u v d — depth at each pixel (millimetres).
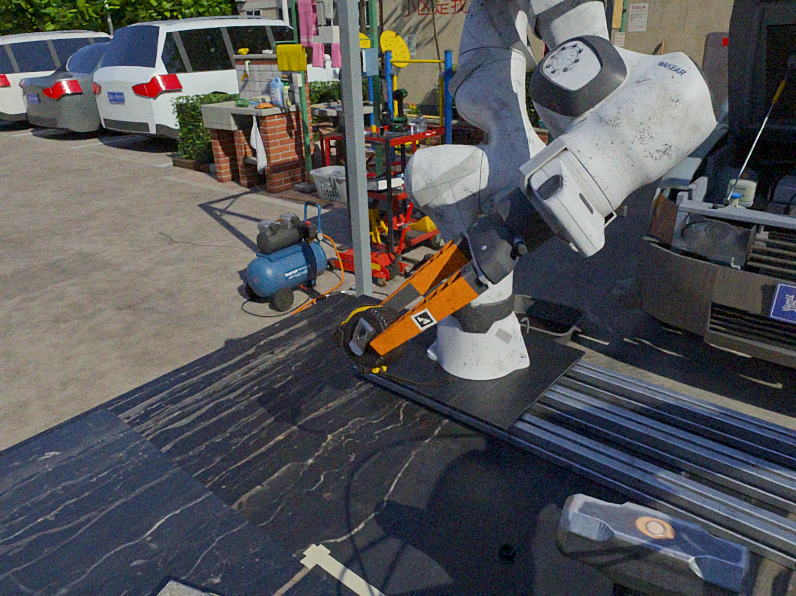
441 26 7938
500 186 865
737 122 2683
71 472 873
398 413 996
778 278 2211
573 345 2783
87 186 6212
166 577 696
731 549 396
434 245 4067
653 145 491
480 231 583
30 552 733
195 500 815
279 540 749
